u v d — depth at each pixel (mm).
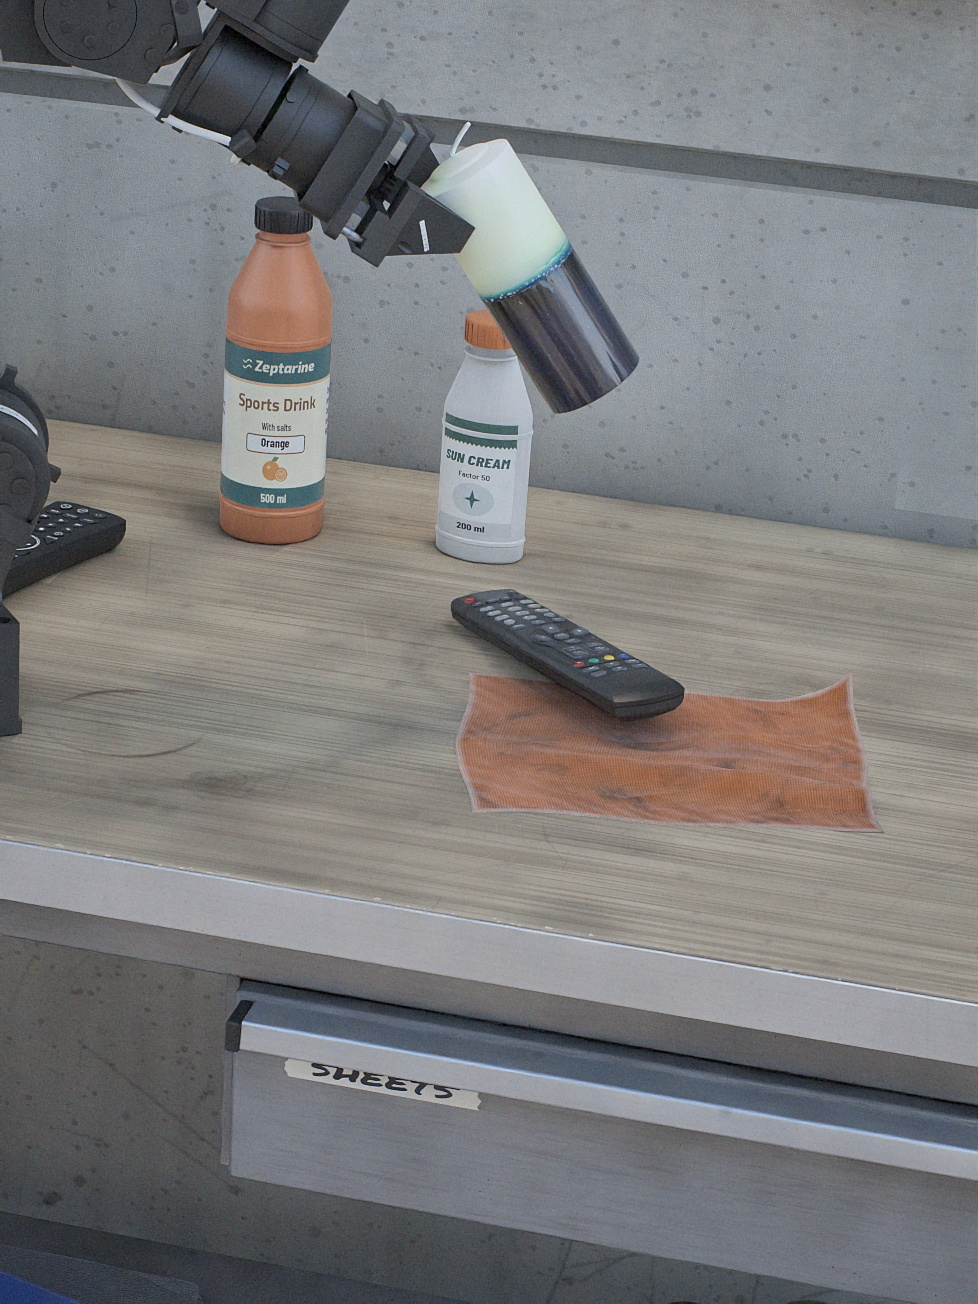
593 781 1772
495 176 1695
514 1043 1683
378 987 1695
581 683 1840
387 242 1671
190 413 2279
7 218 2259
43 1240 2484
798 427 2176
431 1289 2495
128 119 2212
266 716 1830
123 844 1663
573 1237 1716
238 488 2080
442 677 1900
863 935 1621
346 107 1691
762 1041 1652
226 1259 2477
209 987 2445
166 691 1854
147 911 1656
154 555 2058
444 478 2077
